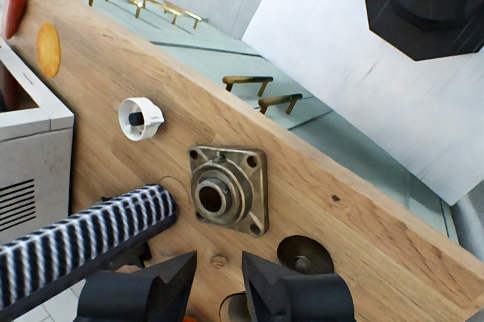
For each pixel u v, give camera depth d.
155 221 0.399
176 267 0.111
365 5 0.388
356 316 0.319
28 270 0.254
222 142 0.357
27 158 0.471
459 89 0.361
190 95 0.364
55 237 0.294
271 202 0.341
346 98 0.447
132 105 0.394
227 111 0.340
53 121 0.476
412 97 0.396
